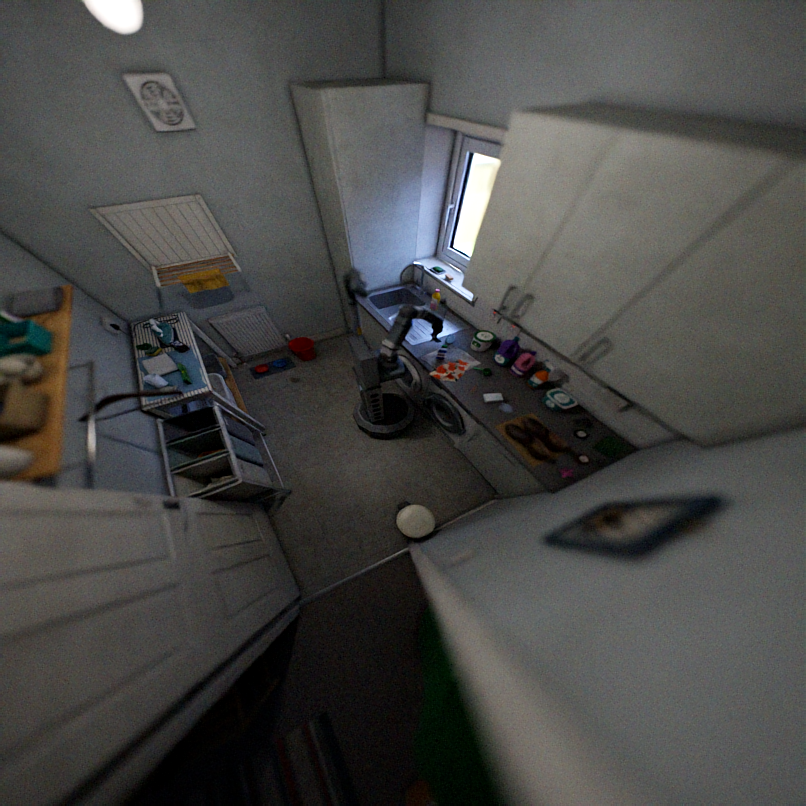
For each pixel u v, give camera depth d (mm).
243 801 1271
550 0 842
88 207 1496
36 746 499
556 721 222
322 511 2051
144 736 670
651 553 424
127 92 1229
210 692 872
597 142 703
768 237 562
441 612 540
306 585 1774
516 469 1551
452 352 1851
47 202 1420
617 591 371
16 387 829
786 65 601
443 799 798
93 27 1070
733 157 546
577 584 432
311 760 1342
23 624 575
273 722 1420
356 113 1295
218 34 1193
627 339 897
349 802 1267
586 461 1356
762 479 498
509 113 1098
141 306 2065
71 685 584
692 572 341
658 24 707
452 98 1259
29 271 1465
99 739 570
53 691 556
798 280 559
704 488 574
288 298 2527
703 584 314
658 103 775
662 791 166
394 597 1733
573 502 951
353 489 2148
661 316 786
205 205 1676
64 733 535
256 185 1705
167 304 2130
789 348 618
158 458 1538
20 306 1180
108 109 1248
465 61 1132
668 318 775
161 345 1950
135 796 752
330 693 1482
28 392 863
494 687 291
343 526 1987
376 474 2221
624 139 660
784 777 150
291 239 2075
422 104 1364
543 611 402
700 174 592
